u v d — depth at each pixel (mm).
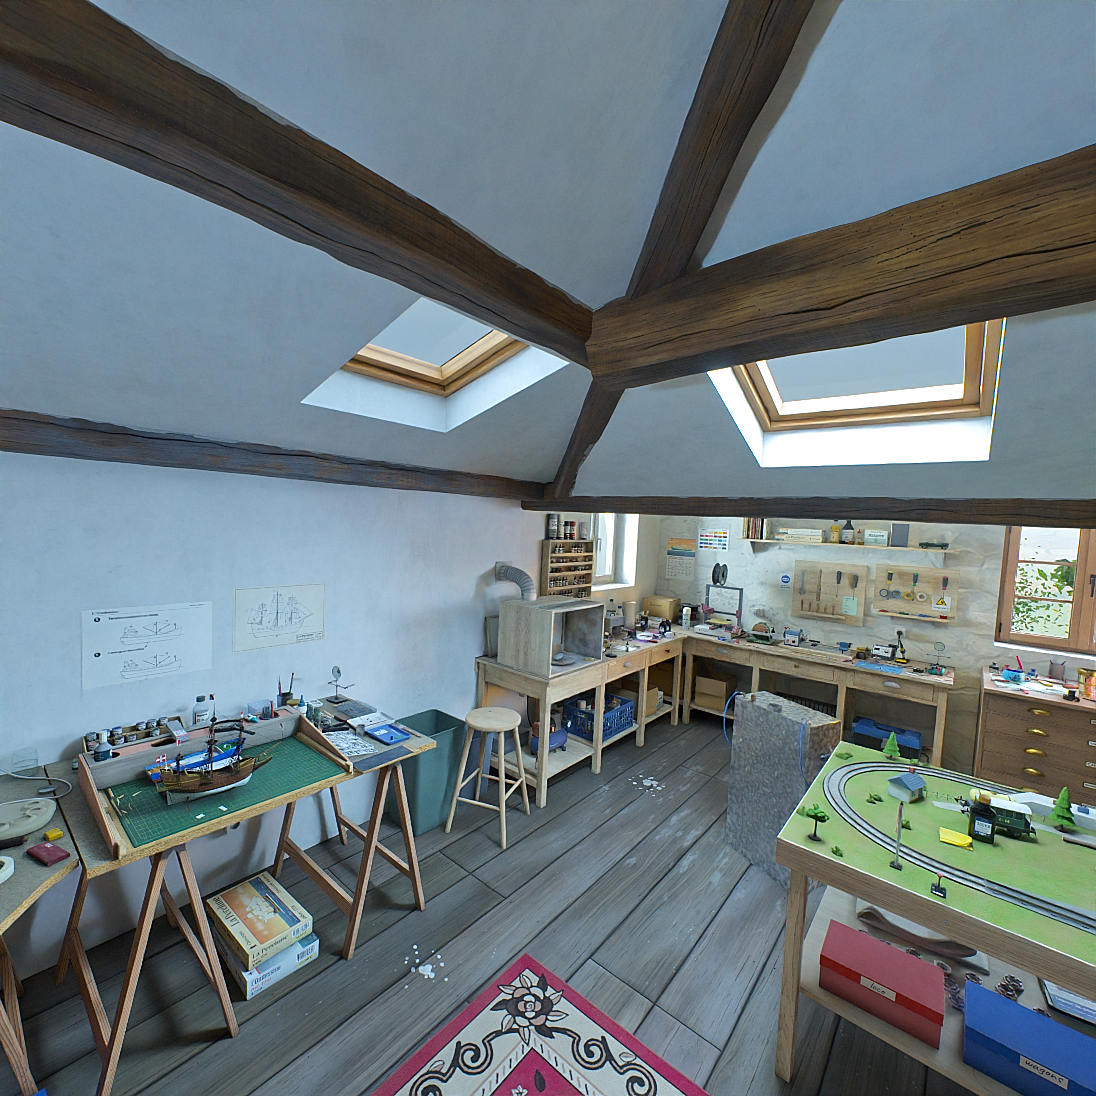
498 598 3541
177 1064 1577
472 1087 1545
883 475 2091
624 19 828
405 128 909
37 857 1333
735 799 2766
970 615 3709
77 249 1038
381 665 2866
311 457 2275
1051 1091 1291
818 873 1519
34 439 1599
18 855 1350
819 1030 1782
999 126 919
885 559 4034
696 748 4024
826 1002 1565
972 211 984
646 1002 1856
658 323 1410
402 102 867
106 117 717
